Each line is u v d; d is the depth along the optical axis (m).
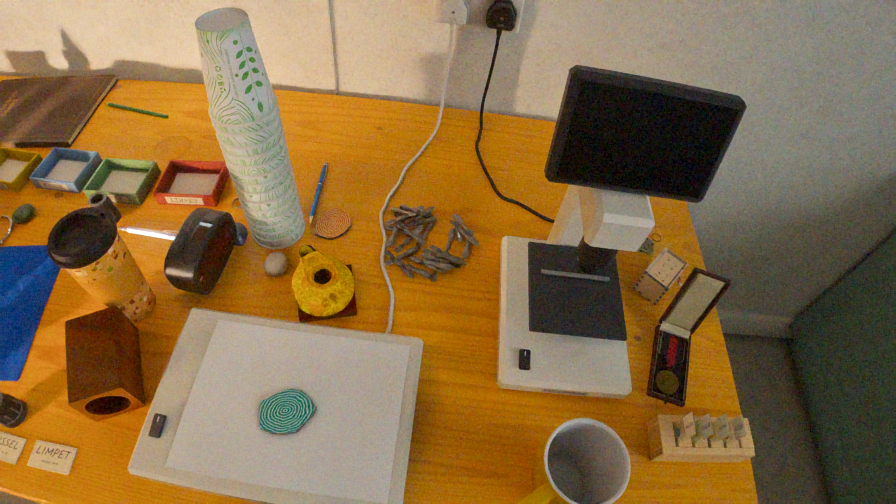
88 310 0.586
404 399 0.525
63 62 0.895
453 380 0.584
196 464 0.455
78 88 0.853
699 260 0.740
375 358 0.550
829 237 1.139
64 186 0.694
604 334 0.544
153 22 0.822
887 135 0.863
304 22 0.817
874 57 0.735
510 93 0.907
